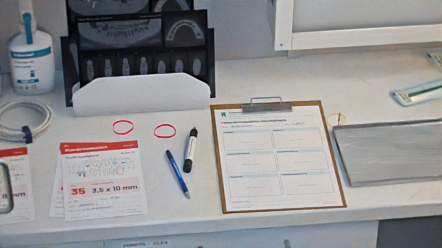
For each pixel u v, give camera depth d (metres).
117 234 2.010
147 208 2.028
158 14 2.164
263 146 2.165
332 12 2.221
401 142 2.180
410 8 2.237
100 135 2.192
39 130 2.171
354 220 2.058
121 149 2.157
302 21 2.226
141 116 2.240
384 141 2.182
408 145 2.173
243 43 2.381
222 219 2.018
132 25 2.167
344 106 2.273
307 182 2.085
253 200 2.045
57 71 2.356
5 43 2.312
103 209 2.025
